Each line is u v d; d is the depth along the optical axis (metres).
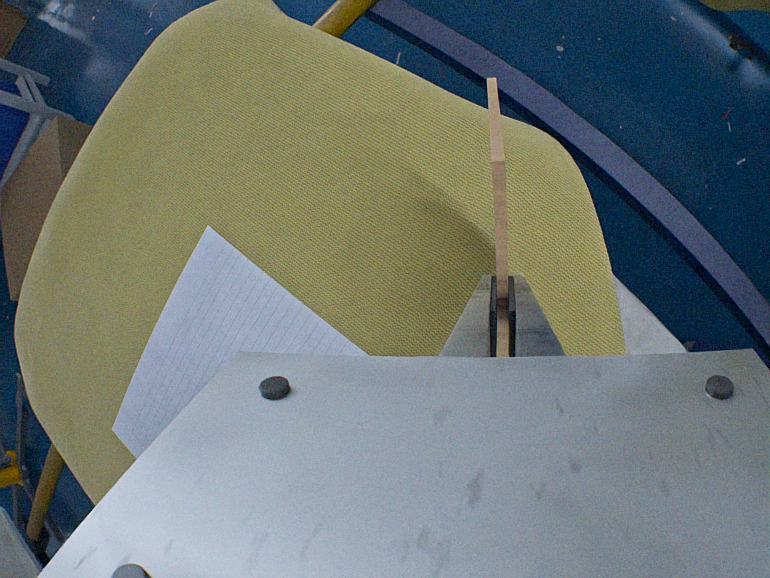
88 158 0.341
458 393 0.080
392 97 0.281
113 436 0.343
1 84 1.269
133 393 0.334
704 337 0.977
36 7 1.773
